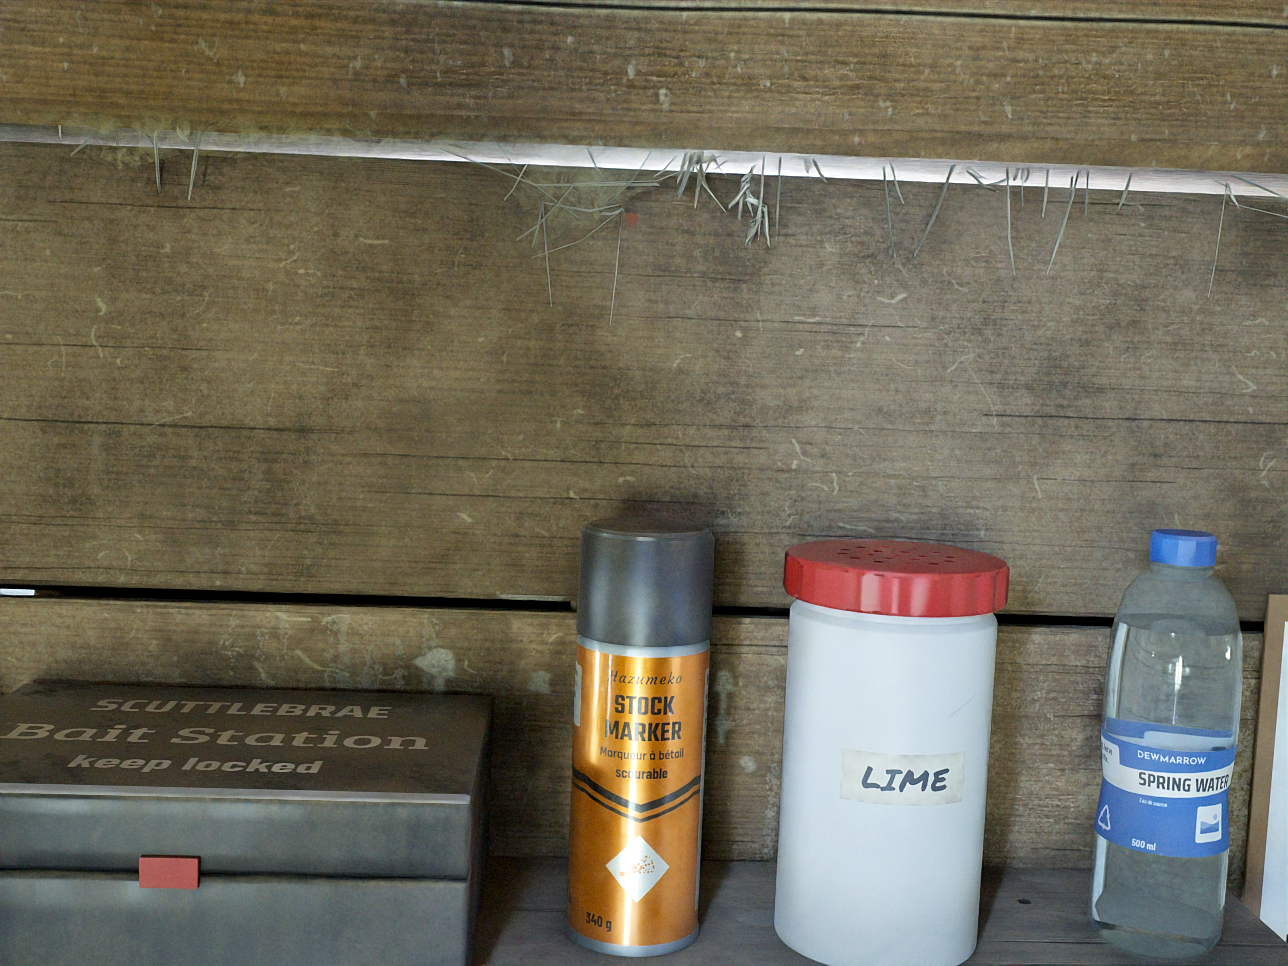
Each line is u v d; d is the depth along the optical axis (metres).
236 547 0.829
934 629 0.700
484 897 0.790
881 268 0.828
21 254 0.808
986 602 0.706
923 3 0.786
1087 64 0.794
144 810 0.646
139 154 0.805
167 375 0.818
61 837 0.646
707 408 0.832
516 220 0.817
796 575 0.729
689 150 0.806
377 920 0.656
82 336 0.814
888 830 0.707
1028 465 0.844
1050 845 0.868
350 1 0.773
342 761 0.703
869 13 0.786
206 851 0.649
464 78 0.780
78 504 0.823
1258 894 0.872
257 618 0.834
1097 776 0.865
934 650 0.699
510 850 0.854
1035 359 0.838
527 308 0.822
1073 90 0.795
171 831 0.647
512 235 0.818
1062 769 0.864
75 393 0.817
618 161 0.877
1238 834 0.873
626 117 0.786
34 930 0.649
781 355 0.831
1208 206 0.833
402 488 0.829
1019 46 0.791
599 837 0.725
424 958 0.658
